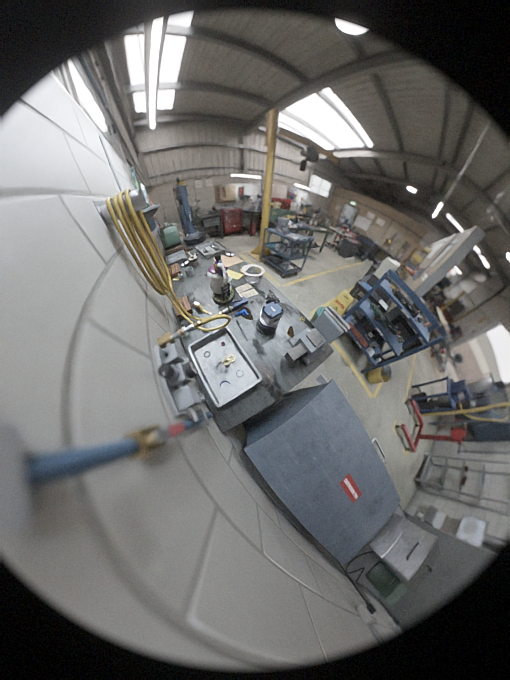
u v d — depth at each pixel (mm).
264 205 1649
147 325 326
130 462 75
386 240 2759
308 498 252
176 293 816
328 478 288
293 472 322
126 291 248
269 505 267
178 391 268
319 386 579
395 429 924
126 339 198
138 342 242
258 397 512
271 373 563
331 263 2934
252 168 1950
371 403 1188
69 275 69
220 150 1229
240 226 3459
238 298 782
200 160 1324
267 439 395
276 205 1491
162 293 475
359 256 3420
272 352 612
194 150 1030
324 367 1473
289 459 351
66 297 66
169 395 255
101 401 88
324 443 371
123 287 235
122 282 234
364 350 1268
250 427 656
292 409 537
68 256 61
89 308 111
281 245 2222
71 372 61
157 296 535
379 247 3044
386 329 989
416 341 764
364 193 3336
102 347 124
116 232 214
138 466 81
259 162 1791
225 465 285
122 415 110
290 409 556
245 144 1167
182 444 197
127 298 246
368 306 1146
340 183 2783
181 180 1624
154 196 1635
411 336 842
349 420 407
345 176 2212
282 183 2642
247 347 623
